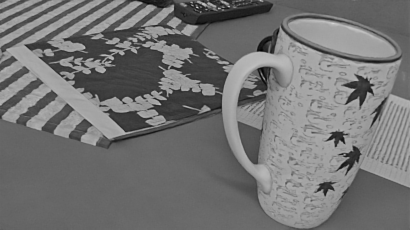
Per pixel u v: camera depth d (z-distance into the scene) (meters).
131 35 0.650
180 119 0.488
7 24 0.637
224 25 0.772
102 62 0.563
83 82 0.513
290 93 0.323
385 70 0.304
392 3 0.948
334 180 0.343
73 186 0.378
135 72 0.553
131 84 0.525
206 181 0.411
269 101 0.347
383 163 0.478
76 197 0.368
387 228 0.391
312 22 0.364
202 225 0.363
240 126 0.501
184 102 0.517
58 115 0.457
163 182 0.401
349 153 0.332
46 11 0.700
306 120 0.322
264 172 0.358
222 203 0.389
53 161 0.402
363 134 0.327
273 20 0.838
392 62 0.305
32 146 0.415
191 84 0.557
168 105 0.505
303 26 0.363
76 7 0.733
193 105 0.515
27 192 0.363
